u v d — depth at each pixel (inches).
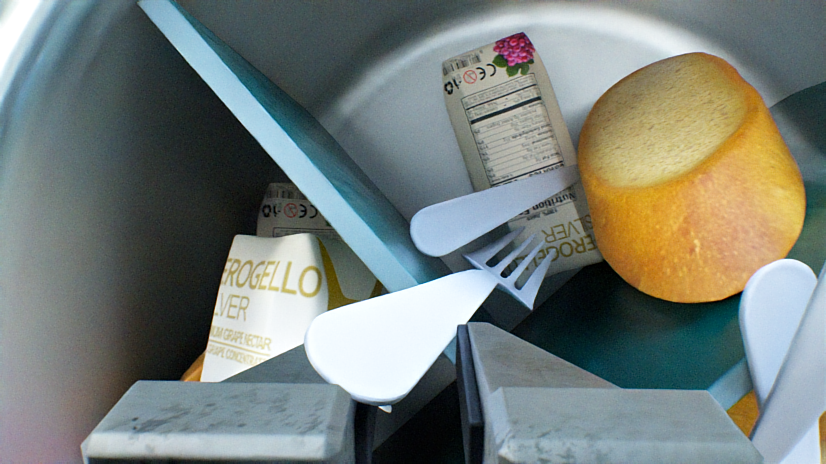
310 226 8.86
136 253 6.49
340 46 9.26
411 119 10.55
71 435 5.39
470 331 3.75
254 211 10.20
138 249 6.52
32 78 4.27
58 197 4.97
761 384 4.28
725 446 2.09
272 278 5.48
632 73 10.16
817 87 8.87
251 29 6.70
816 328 3.84
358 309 3.37
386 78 10.58
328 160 6.03
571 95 10.38
